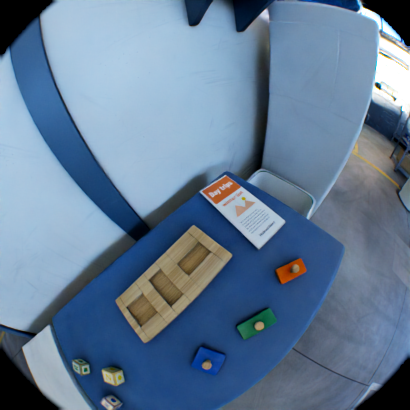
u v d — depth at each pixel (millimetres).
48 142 132
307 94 293
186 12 134
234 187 382
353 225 662
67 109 138
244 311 211
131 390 99
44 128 115
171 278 253
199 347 177
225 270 265
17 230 125
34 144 116
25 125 86
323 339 344
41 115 100
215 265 261
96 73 137
